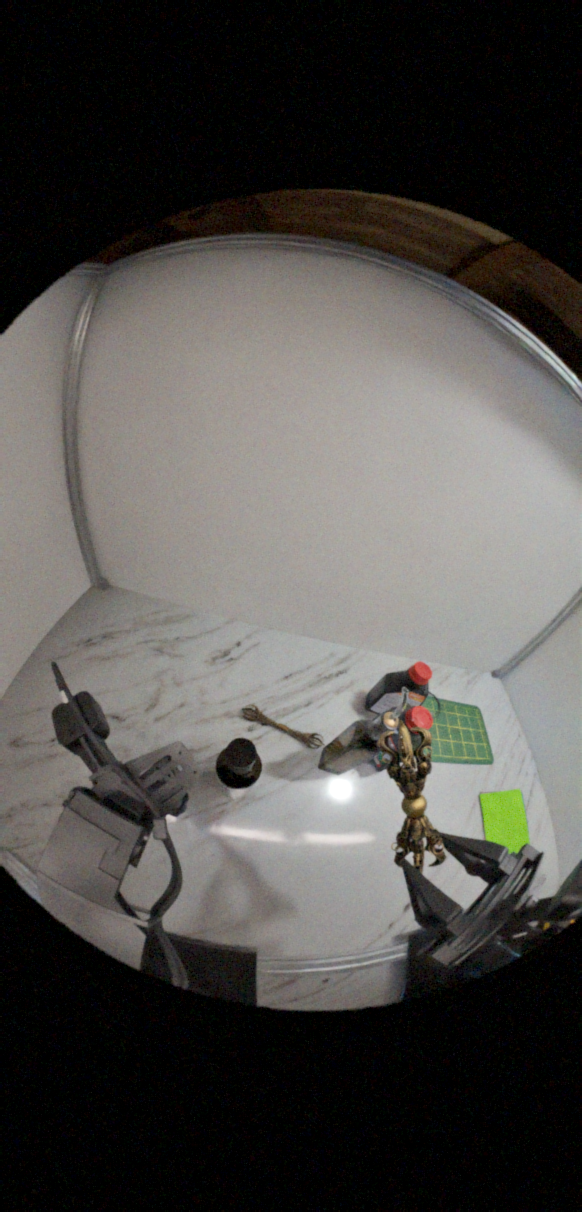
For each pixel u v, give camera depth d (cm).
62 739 12.4
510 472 40.8
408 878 12.9
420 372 31.2
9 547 28.3
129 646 53.6
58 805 21.3
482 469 41.5
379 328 26.7
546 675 67.2
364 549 55.9
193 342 27.6
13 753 21.8
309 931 19.7
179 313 22.9
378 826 39.4
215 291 20.9
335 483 46.3
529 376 26.6
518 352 24.0
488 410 33.6
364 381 33.5
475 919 6.5
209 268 16.7
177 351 28.3
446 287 17.4
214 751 43.4
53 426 28.7
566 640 62.5
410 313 23.9
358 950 16.1
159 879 20.8
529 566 55.5
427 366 30.3
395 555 56.5
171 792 18.1
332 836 36.3
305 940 17.9
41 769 24.0
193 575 62.2
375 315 25.0
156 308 20.9
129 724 40.5
